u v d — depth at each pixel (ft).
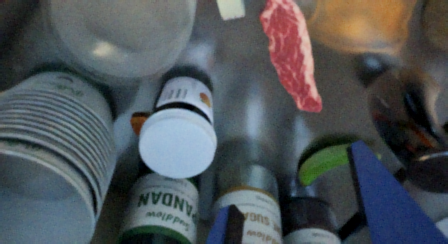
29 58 1.697
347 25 1.591
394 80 1.605
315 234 1.897
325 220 1.984
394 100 1.518
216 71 1.708
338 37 1.619
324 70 1.695
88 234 1.454
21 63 1.710
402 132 1.417
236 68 1.699
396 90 1.556
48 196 1.643
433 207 2.074
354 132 1.850
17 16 1.605
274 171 1.977
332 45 1.637
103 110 1.651
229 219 0.501
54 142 1.364
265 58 1.673
